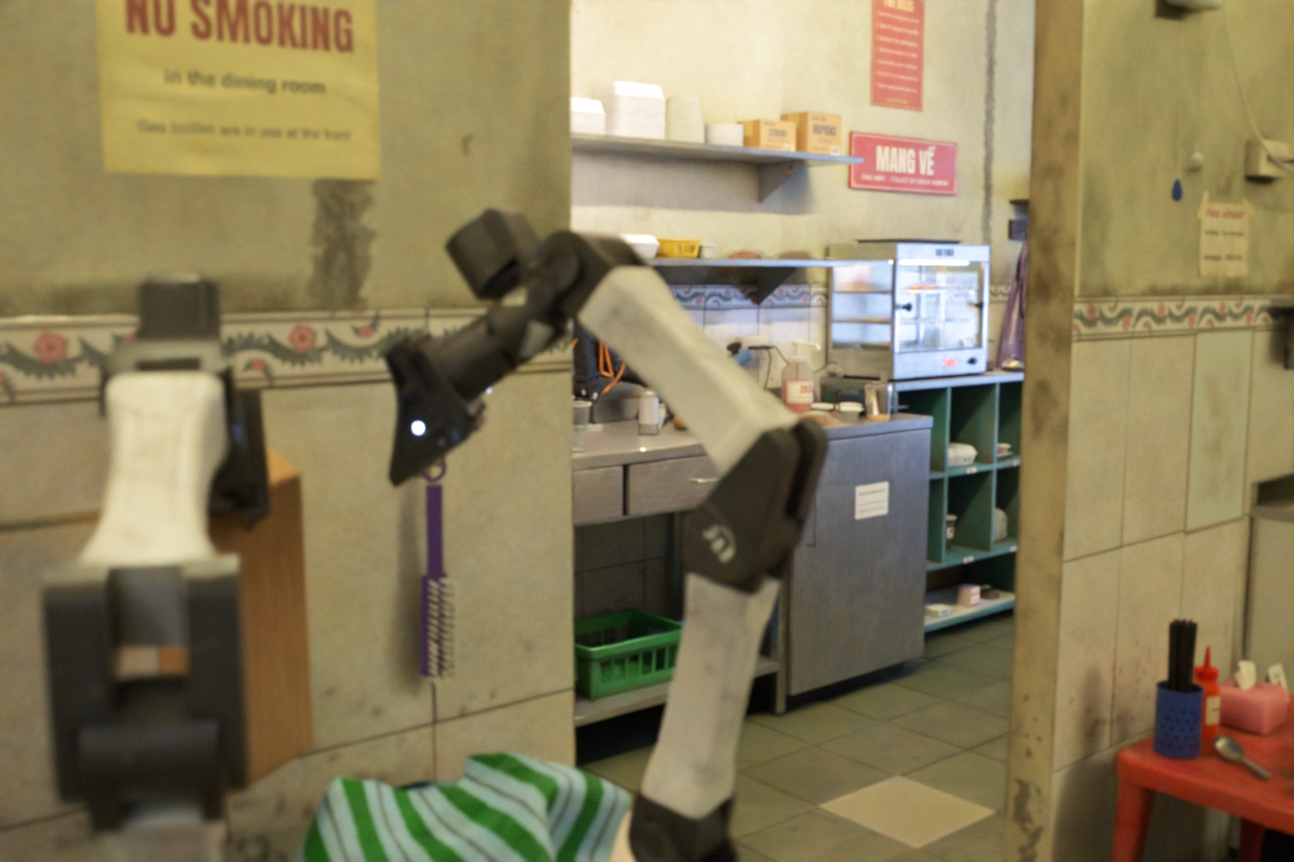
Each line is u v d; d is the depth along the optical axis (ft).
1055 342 7.472
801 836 9.848
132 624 2.097
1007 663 14.233
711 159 13.452
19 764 3.883
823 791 10.713
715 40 13.423
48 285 3.810
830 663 12.820
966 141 16.301
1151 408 8.044
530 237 3.524
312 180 4.320
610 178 12.715
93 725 1.978
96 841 4.057
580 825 4.086
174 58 3.979
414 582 4.728
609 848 4.141
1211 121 8.204
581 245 3.299
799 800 10.528
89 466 3.939
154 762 2.013
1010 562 16.475
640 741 11.868
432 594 4.663
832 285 14.773
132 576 2.045
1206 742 7.764
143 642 2.123
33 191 3.756
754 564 3.111
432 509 4.622
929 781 10.919
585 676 11.345
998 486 16.530
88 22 3.807
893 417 13.410
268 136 4.201
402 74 4.496
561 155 4.965
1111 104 7.421
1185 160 8.031
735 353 13.604
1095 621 7.852
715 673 3.270
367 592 4.606
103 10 3.827
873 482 12.975
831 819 10.156
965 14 16.053
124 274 3.951
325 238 4.368
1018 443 16.245
